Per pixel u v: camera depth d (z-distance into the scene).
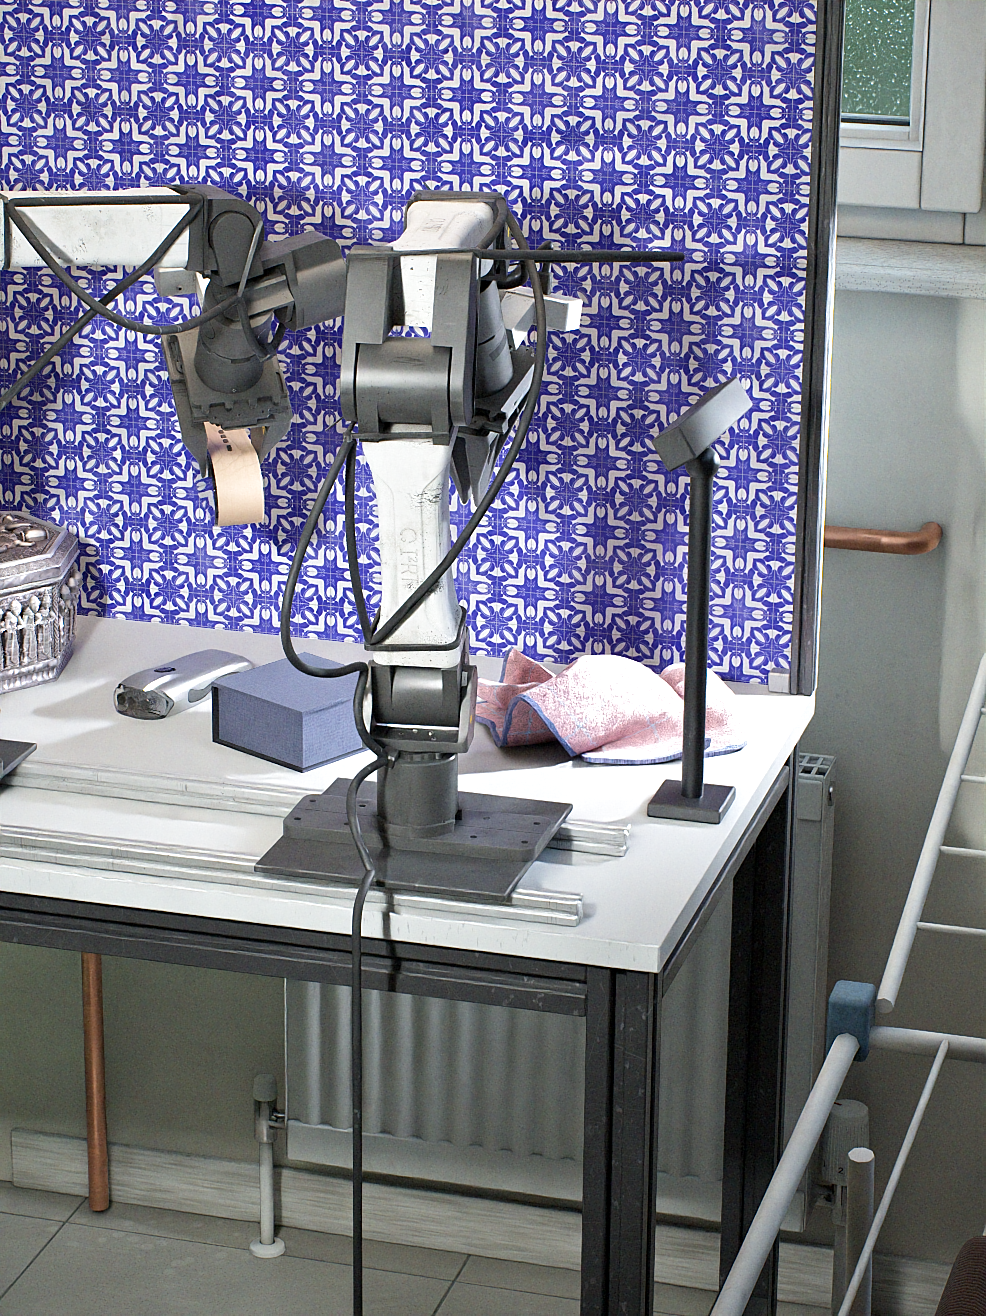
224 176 3.010
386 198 2.974
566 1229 3.629
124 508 3.140
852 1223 2.003
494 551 3.049
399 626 2.519
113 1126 3.764
